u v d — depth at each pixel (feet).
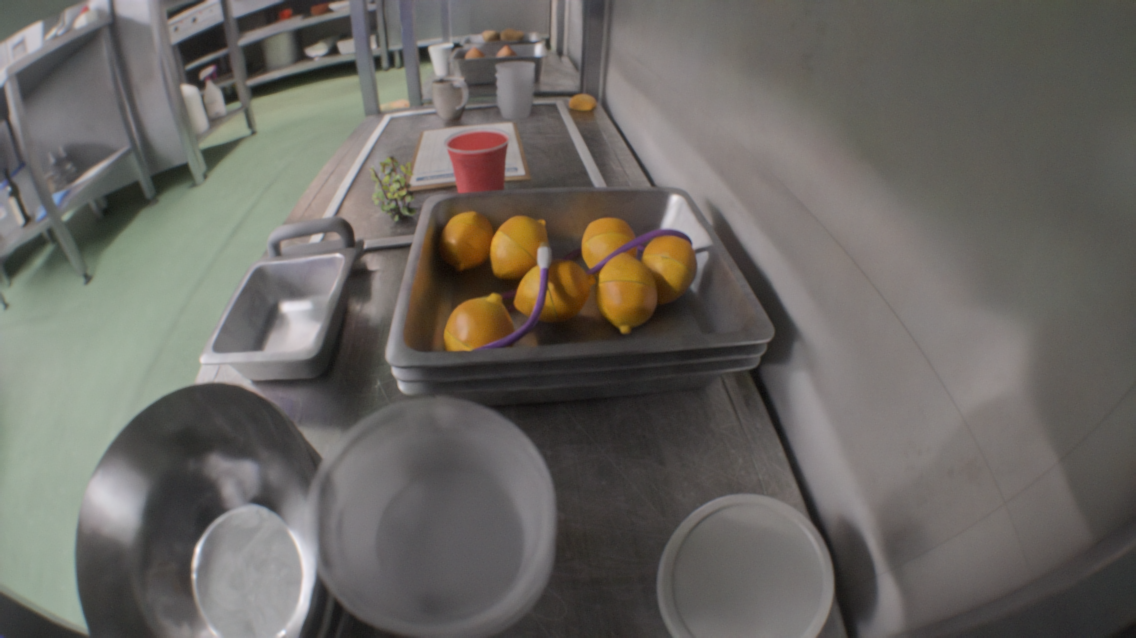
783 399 1.342
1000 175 0.470
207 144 5.399
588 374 1.156
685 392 1.382
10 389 1.516
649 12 2.180
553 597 0.919
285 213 3.405
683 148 2.035
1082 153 0.267
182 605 0.598
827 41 0.867
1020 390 0.465
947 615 0.528
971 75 0.465
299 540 0.827
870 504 0.881
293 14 7.687
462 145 1.845
